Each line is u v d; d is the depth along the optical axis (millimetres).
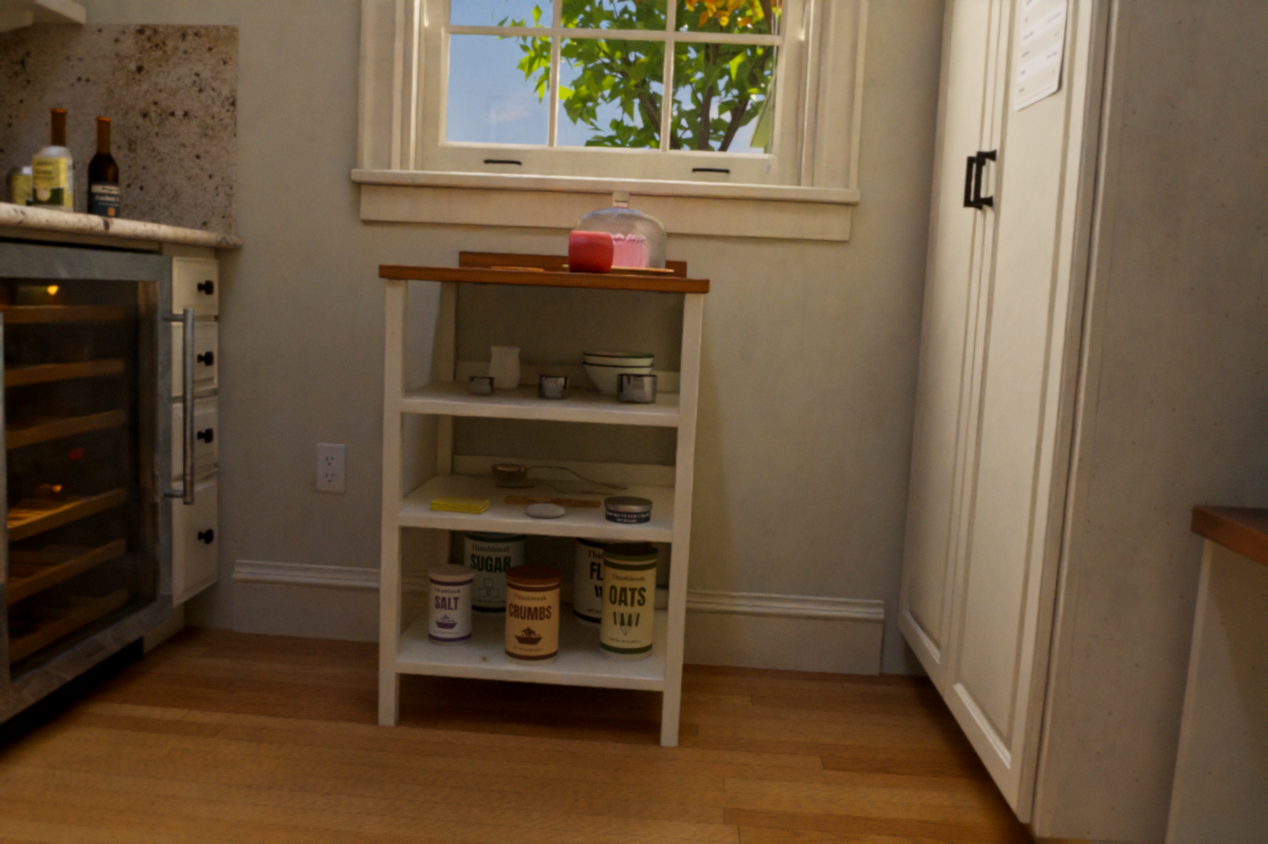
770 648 2404
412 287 2375
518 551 2270
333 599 2453
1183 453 1366
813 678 2359
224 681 2167
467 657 2012
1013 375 1606
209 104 2335
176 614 2438
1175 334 1349
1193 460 1366
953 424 1954
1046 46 1512
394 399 1916
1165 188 1328
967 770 1913
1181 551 1381
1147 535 1381
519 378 2241
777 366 2347
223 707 2034
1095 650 1403
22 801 1620
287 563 2464
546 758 1888
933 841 1648
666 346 2356
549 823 1654
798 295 2326
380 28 2299
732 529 2395
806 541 2388
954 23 2096
